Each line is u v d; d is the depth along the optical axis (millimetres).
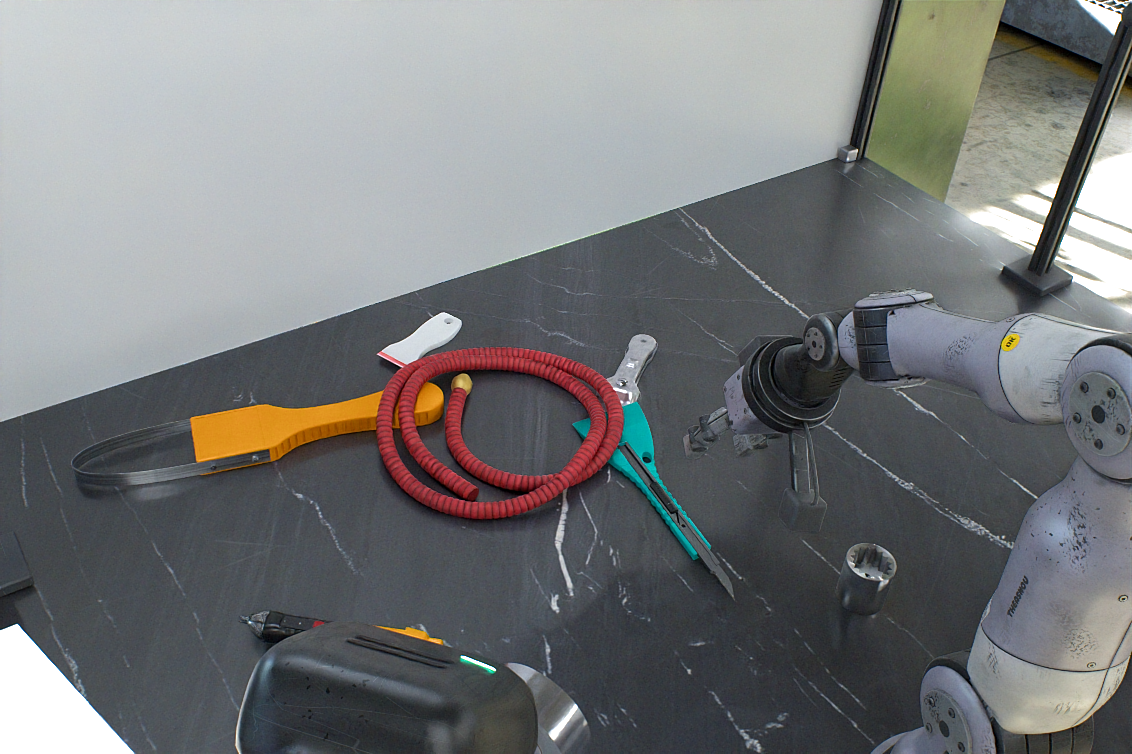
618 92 1298
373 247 1225
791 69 1441
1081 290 1361
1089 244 2937
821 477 1085
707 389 1180
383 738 319
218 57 1009
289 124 1086
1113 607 524
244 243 1131
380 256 1237
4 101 928
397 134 1161
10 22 897
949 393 1194
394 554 983
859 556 962
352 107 1114
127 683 869
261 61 1034
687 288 1324
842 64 1491
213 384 1149
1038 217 3034
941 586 985
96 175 1007
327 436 1093
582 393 1140
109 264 1062
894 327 651
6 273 1011
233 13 994
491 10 1141
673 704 877
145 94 991
